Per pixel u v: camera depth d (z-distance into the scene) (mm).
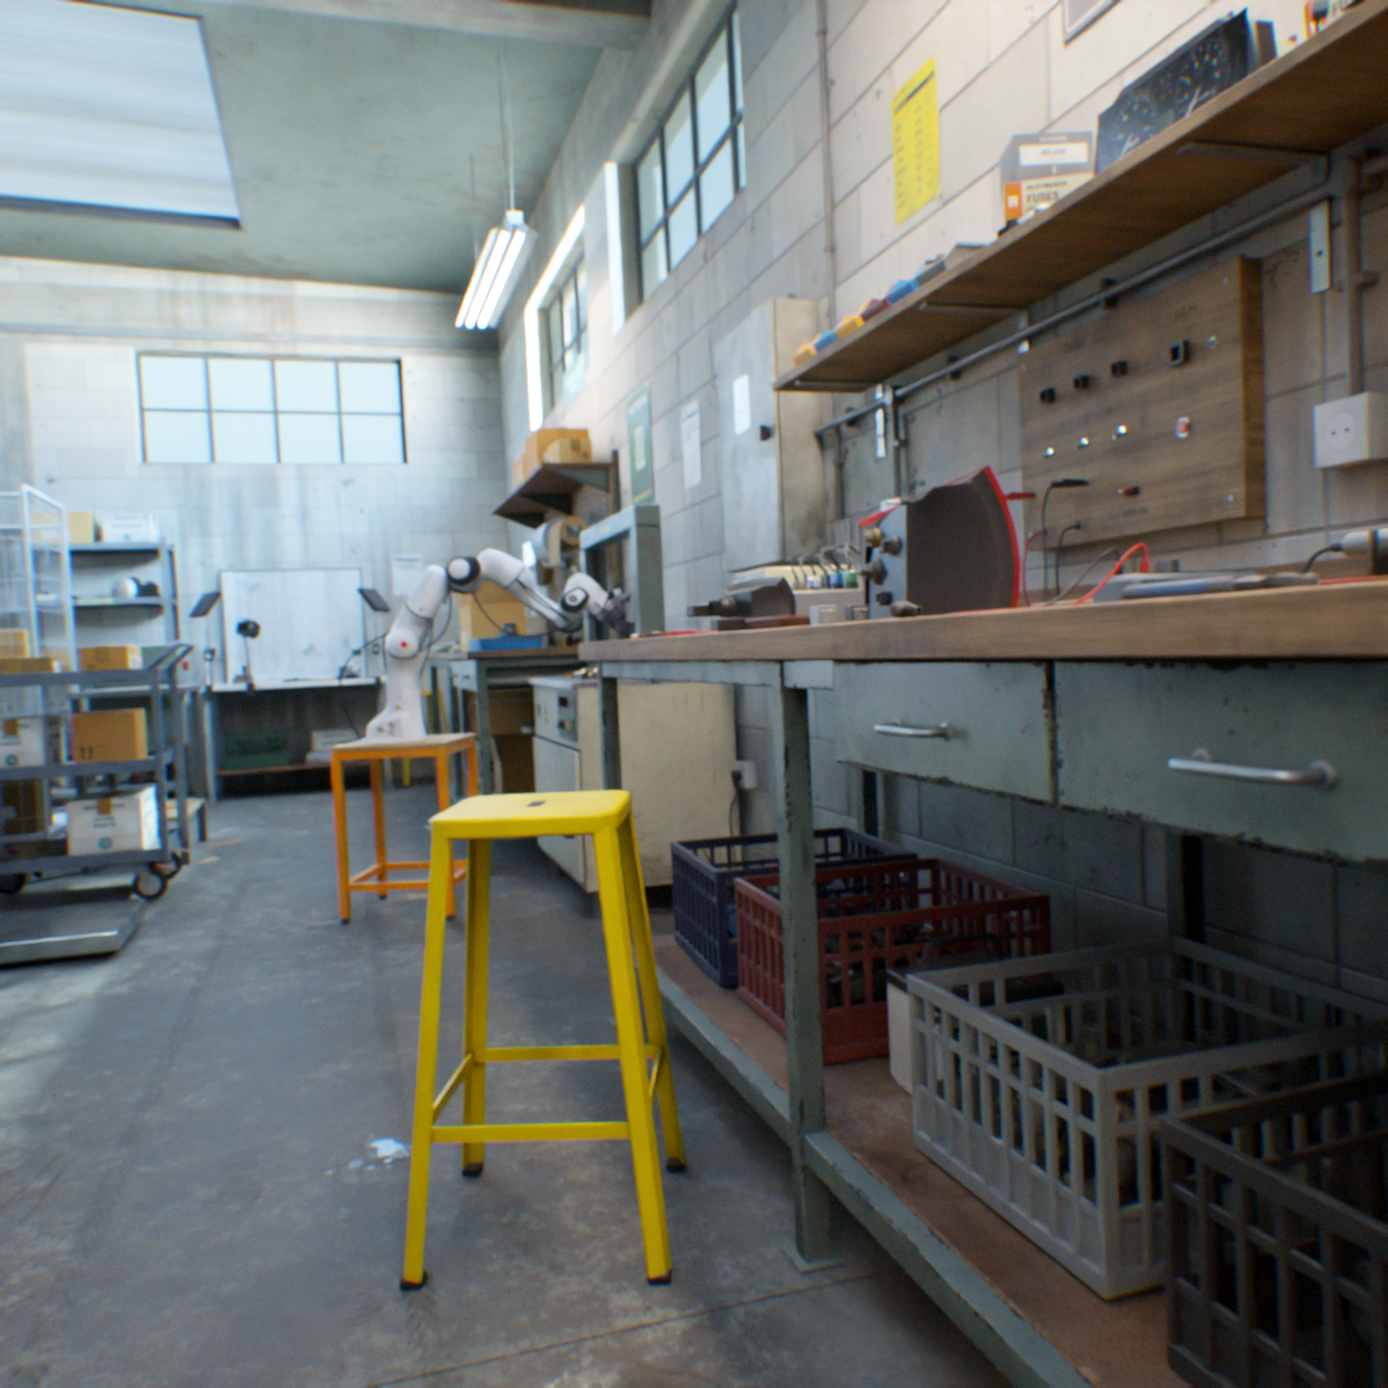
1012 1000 1707
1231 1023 1828
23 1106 2412
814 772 3371
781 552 3155
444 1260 1716
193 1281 1693
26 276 7854
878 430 2853
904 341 2452
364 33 5080
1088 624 899
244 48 5199
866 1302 1559
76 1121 2317
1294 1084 1398
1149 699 889
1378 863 702
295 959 3495
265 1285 1672
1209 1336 1042
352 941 3686
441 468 8678
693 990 2356
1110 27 1976
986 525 1696
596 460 5840
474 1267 1693
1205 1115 1089
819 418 3178
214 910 4254
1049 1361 1116
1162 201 1715
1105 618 879
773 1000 2101
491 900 4203
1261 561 1718
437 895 1666
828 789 3281
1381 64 1326
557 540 5418
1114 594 1383
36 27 5184
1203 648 782
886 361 2621
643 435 4943
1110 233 1842
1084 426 2014
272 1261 1738
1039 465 2146
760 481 3264
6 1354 1538
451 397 8691
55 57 5424
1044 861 2287
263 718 8353
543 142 6155
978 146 2377
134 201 7108
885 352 2538
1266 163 1593
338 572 8430
